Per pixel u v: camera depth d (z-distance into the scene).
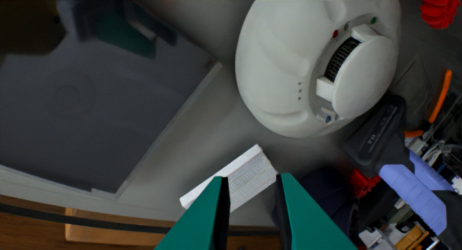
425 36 0.265
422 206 0.216
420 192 0.221
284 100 0.158
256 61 0.149
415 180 0.229
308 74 0.148
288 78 0.148
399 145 0.254
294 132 0.185
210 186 0.094
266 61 0.146
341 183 0.288
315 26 0.134
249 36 0.149
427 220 0.211
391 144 0.260
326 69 0.155
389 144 0.261
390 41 0.143
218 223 0.077
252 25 0.147
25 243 1.470
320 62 0.148
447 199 0.202
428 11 0.195
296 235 0.066
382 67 0.146
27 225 1.394
